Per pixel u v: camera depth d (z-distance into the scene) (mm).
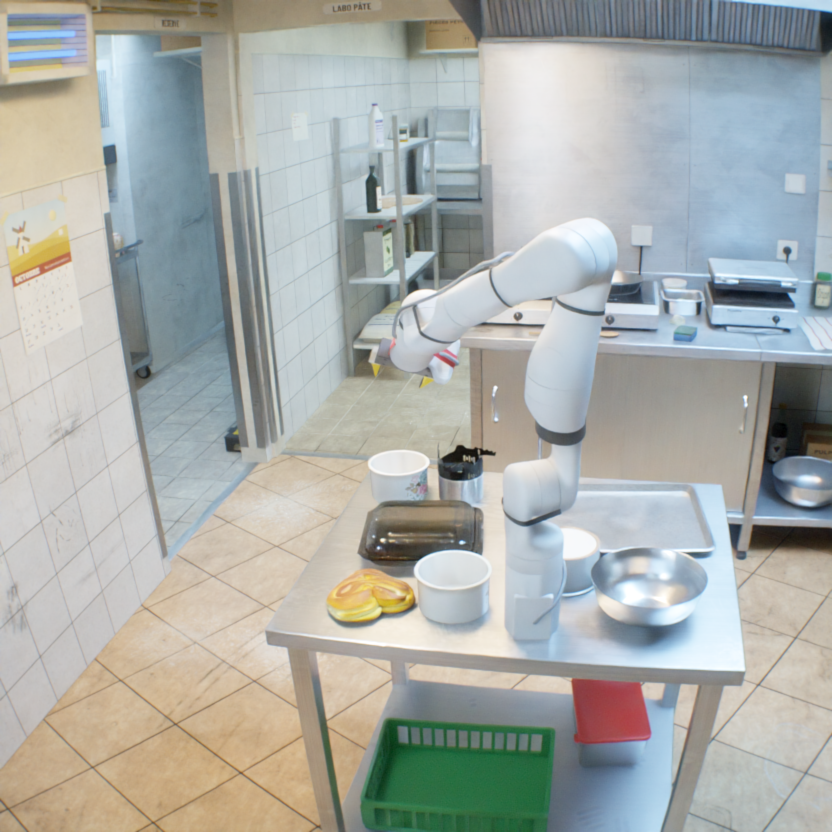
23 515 2348
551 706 2205
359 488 2000
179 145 5482
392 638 1463
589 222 1113
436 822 1815
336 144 4667
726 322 2983
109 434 2793
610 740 1911
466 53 6012
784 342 2853
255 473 4042
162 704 2507
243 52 3445
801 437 3484
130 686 2585
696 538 1720
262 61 3682
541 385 1218
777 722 2296
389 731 2042
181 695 2551
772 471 3149
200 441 4414
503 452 3197
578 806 1850
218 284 6265
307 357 4578
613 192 3338
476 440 3192
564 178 3359
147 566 3069
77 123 2433
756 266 3058
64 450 2544
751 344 2838
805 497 3023
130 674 2644
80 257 2548
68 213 2457
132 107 4855
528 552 1370
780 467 3238
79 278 2555
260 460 4145
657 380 2976
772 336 2919
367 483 2022
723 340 2885
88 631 2684
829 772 2061
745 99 3056
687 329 2907
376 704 2513
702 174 3225
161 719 2439
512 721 2158
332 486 3894
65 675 2543
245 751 2316
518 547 1373
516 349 3014
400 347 1447
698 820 1972
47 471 2461
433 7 3174
